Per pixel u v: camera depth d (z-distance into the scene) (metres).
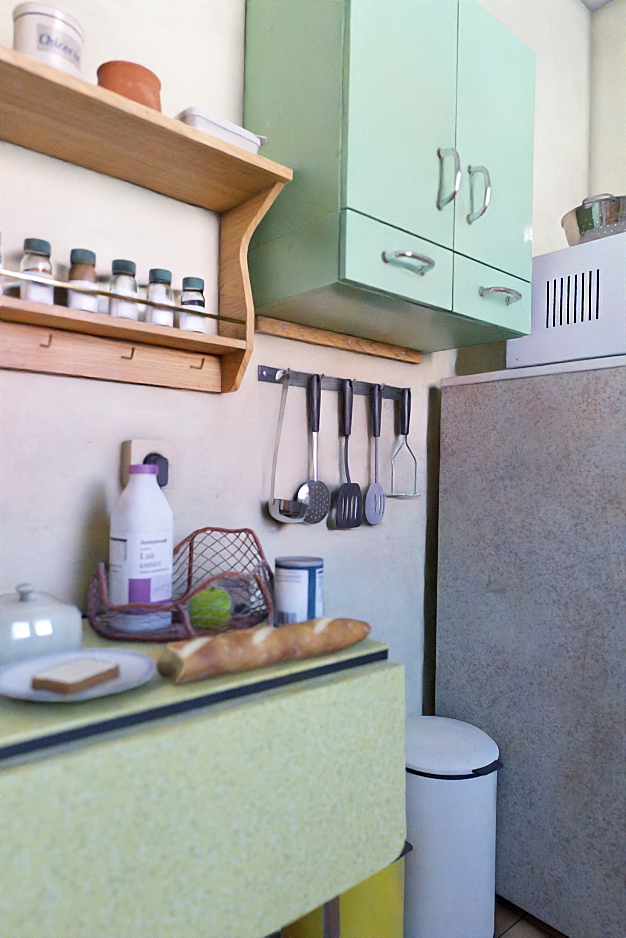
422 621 1.590
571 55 2.073
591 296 1.310
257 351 1.244
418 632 1.580
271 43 1.145
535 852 1.331
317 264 1.034
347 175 0.986
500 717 1.401
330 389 1.365
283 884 0.713
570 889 1.271
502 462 1.410
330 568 1.379
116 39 1.047
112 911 0.581
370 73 1.017
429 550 1.606
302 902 0.730
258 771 0.694
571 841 1.272
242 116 1.215
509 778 1.381
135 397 1.075
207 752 0.652
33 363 0.948
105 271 1.038
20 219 0.951
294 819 0.725
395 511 1.519
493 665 1.418
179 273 1.128
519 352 1.438
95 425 1.030
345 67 0.994
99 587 0.884
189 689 0.681
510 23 1.831
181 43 1.127
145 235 1.085
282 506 1.208
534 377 1.355
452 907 1.228
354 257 0.996
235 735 0.675
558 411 1.310
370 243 1.020
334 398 1.382
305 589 0.904
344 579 1.408
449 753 1.259
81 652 0.754
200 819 0.644
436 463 1.622
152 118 0.873
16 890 0.528
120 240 1.055
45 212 0.975
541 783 1.324
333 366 1.379
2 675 0.665
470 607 1.468
